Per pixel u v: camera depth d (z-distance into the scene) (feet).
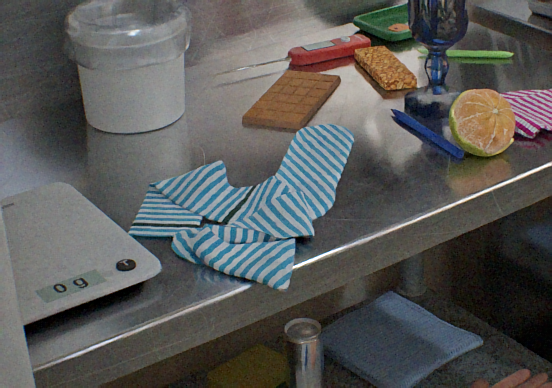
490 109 3.918
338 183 3.828
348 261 3.482
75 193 3.653
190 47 4.775
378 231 3.538
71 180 3.868
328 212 3.648
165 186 3.745
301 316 5.851
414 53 4.916
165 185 3.748
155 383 5.386
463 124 3.915
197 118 4.324
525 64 4.792
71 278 3.180
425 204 3.688
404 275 5.945
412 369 5.281
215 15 4.797
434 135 4.095
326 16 5.178
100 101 4.158
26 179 3.878
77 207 3.566
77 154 4.054
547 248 5.604
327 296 5.919
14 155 4.054
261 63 4.740
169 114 4.246
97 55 4.061
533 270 5.736
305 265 3.378
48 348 2.970
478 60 4.836
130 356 3.075
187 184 3.727
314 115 4.334
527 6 5.491
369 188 3.793
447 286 6.507
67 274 3.202
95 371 3.015
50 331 3.043
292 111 4.313
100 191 3.792
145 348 3.099
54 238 3.388
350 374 5.354
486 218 3.827
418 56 4.883
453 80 4.635
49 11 4.297
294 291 3.383
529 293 5.811
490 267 6.009
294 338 4.879
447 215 3.696
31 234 3.410
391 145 4.089
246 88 4.584
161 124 4.234
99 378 3.032
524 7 5.477
